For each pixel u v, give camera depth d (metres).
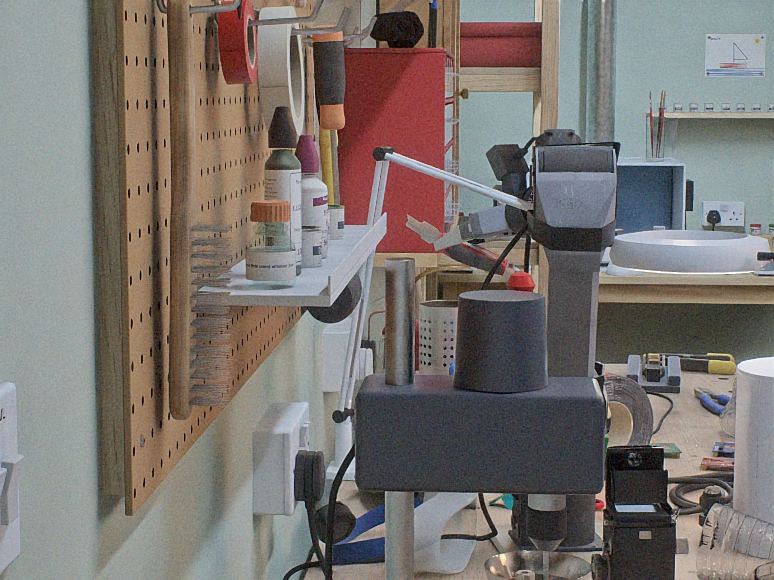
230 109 1.265
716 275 5.153
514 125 5.697
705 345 5.750
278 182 1.193
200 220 1.141
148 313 0.972
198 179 1.131
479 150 5.717
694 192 5.684
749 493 1.704
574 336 1.630
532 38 4.045
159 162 0.999
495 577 1.546
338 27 1.363
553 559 1.621
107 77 0.914
